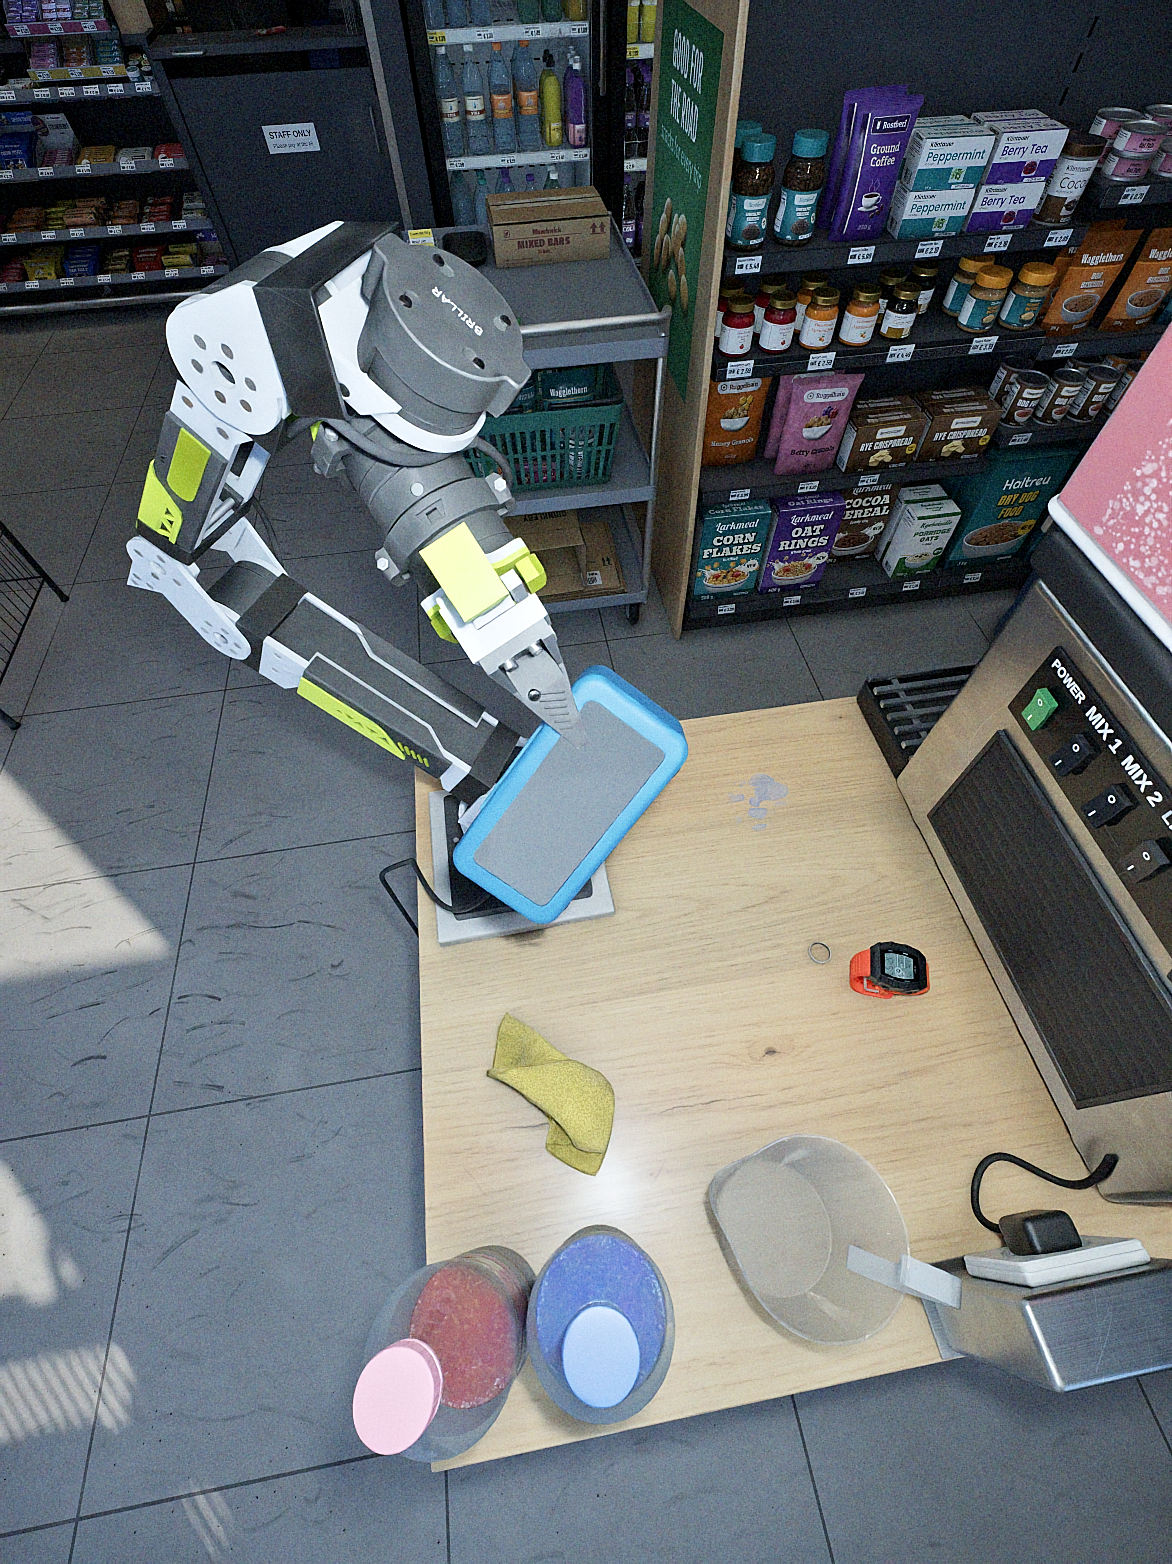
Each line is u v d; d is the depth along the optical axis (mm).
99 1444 1128
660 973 649
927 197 1330
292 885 1686
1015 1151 562
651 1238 533
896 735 795
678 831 734
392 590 2281
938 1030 616
